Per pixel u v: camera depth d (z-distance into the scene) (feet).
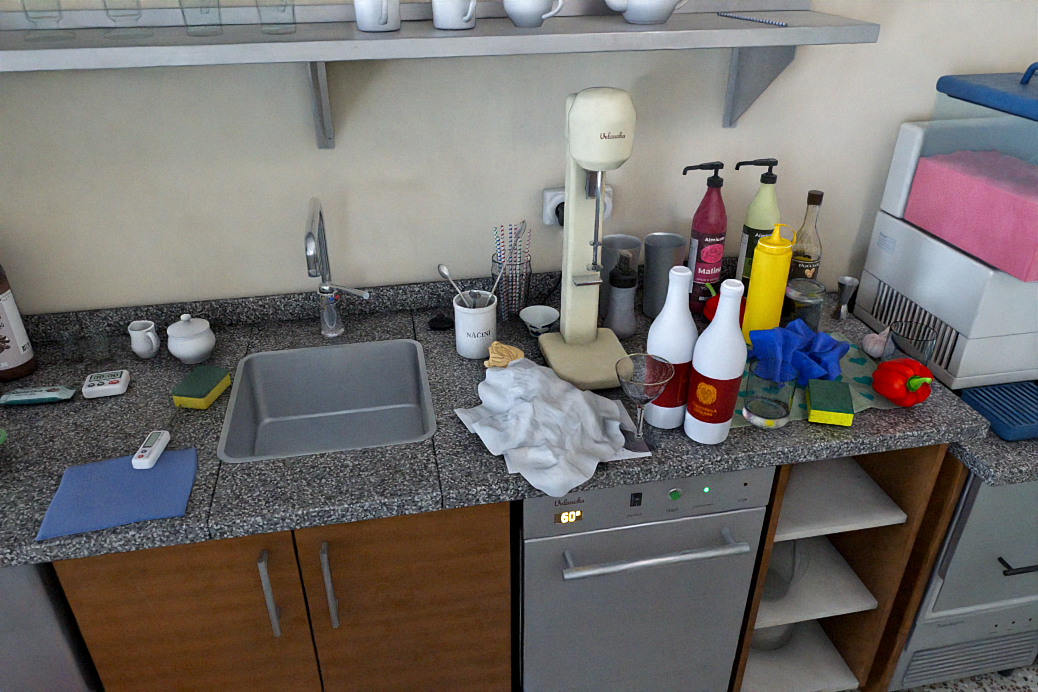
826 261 6.106
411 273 5.467
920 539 5.221
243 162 4.872
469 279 5.549
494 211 5.359
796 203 5.794
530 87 4.989
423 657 4.567
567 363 4.655
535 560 4.374
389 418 5.241
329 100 4.789
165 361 4.914
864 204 5.914
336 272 5.354
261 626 4.193
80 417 4.360
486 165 5.187
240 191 4.956
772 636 5.884
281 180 4.973
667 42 4.206
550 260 5.629
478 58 4.838
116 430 4.247
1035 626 5.786
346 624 4.310
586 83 5.047
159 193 4.865
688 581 4.718
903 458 4.977
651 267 5.231
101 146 4.665
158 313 5.203
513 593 4.896
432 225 5.321
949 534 5.055
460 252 5.461
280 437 5.052
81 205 4.810
